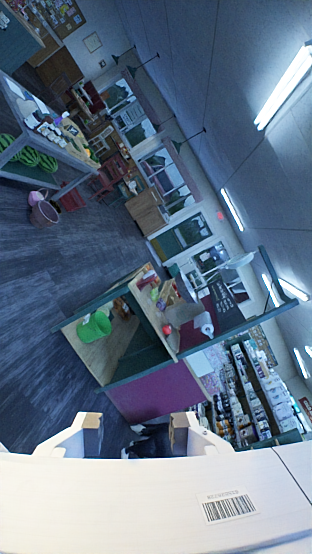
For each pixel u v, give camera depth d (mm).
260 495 62
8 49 2428
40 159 2426
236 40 1639
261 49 1453
